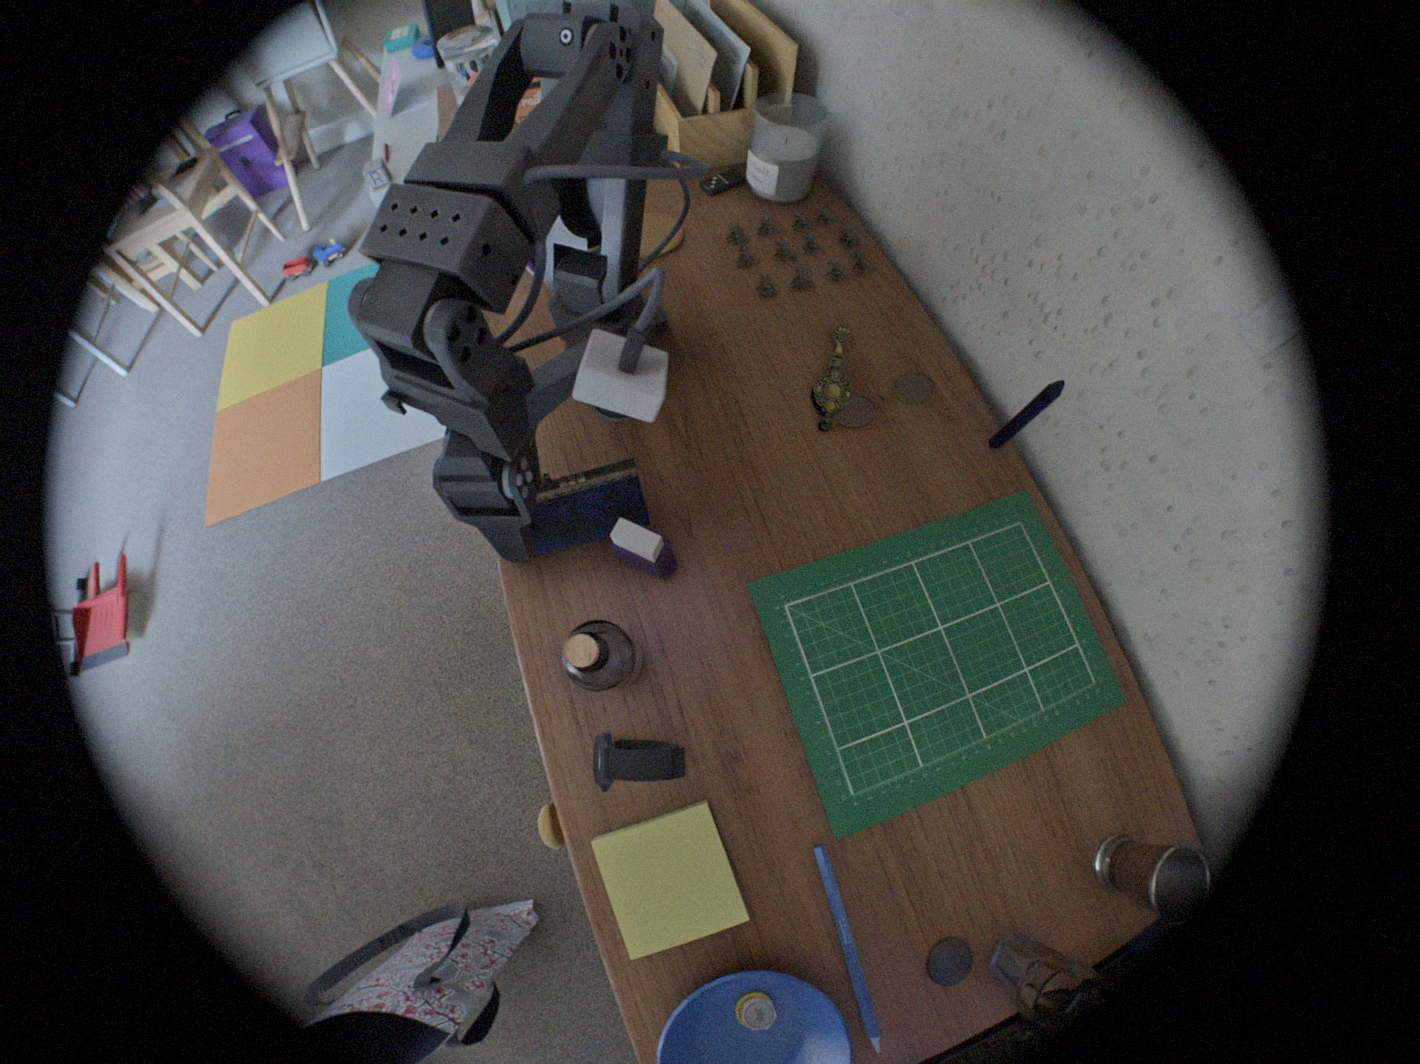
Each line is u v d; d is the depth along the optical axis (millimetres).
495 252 151
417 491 1244
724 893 254
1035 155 263
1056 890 249
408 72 983
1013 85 253
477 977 621
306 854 922
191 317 1463
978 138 299
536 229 162
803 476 356
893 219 430
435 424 1311
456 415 184
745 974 216
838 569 328
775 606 321
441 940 709
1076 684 294
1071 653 301
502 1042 787
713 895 254
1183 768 276
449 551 1182
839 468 358
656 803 281
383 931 867
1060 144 243
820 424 368
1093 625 309
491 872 921
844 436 367
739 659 311
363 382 1377
